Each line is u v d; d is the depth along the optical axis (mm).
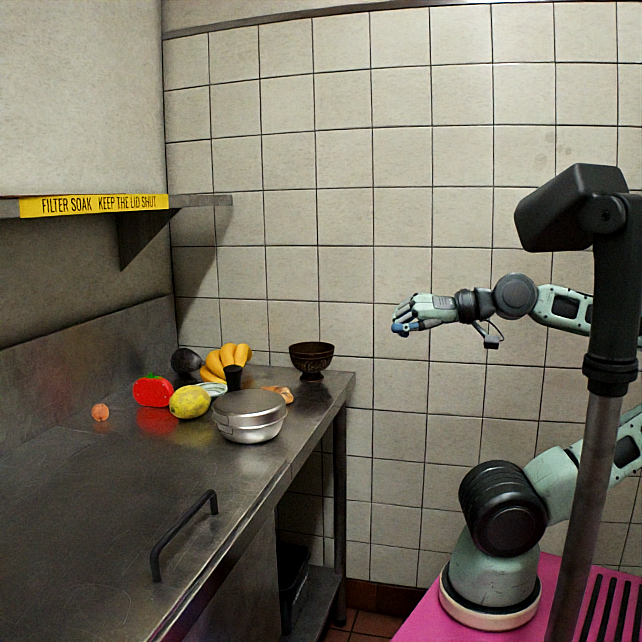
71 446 985
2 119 931
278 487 864
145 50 1363
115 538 678
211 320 1579
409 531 1544
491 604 809
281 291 1494
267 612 919
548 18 1139
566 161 1204
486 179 1271
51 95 1051
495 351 1356
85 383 1179
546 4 1132
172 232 1554
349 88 1317
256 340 1550
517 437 1387
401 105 1290
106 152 1250
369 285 1417
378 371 1462
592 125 1170
